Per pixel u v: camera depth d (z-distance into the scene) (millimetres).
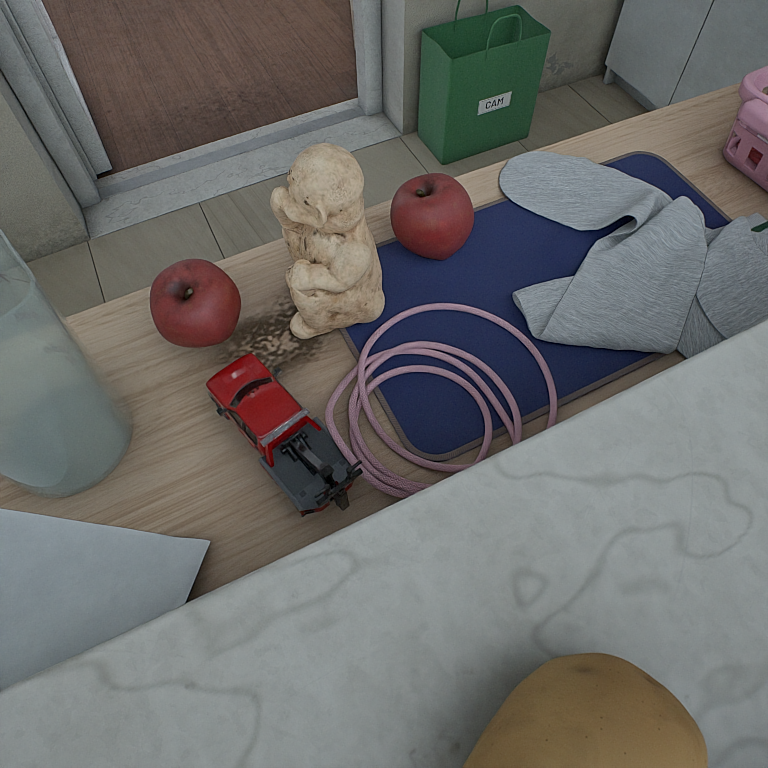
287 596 210
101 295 1494
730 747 183
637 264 470
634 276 467
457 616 206
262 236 1596
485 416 406
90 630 320
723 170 550
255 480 390
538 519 224
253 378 394
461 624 204
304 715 190
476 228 505
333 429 378
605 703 153
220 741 186
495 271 480
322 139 1804
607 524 222
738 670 195
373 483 370
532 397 419
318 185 335
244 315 461
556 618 205
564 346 441
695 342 440
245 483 389
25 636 326
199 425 412
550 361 435
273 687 194
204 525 375
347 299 405
